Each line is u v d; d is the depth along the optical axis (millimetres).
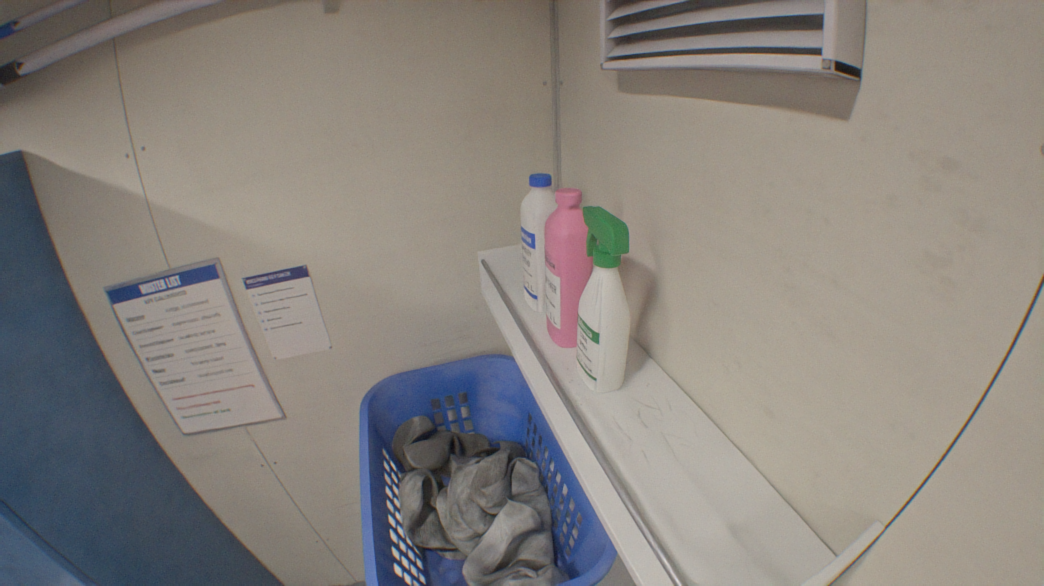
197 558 776
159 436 790
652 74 489
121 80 464
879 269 259
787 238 350
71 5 327
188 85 531
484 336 1001
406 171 763
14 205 392
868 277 271
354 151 709
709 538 359
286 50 578
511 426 1000
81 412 530
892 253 245
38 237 461
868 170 251
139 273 628
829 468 326
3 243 367
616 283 511
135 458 674
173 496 779
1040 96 111
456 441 945
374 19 610
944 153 186
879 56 211
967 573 170
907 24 179
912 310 234
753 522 367
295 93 620
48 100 400
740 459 446
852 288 288
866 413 283
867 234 265
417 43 657
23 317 408
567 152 808
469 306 949
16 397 363
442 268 883
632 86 540
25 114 382
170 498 763
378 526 586
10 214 383
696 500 403
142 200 577
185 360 737
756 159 365
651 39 435
